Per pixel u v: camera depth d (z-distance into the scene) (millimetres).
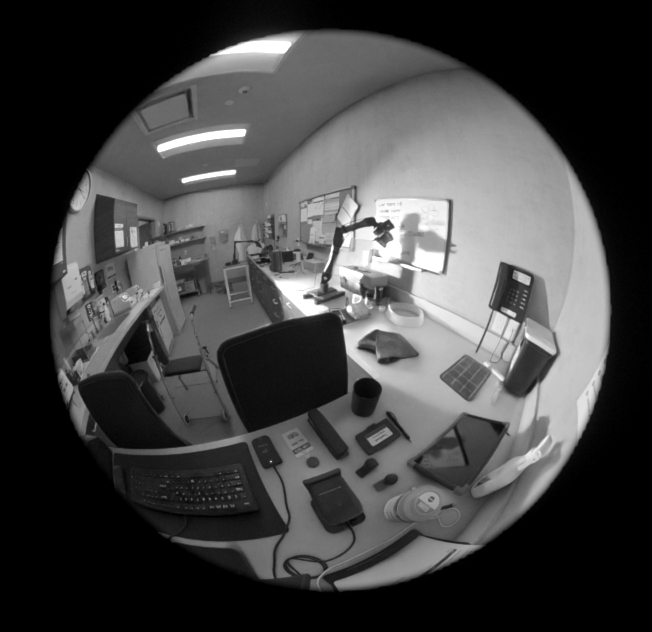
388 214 1106
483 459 194
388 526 158
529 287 426
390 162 928
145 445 274
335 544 124
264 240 4593
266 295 2398
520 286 468
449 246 816
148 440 287
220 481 229
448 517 127
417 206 894
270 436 401
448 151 563
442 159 623
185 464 238
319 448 380
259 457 324
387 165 960
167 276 1965
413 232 985
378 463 321
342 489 173
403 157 827
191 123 621
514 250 487
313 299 1278
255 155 2023
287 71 355
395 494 241
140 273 1530
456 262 806
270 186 3352
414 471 290
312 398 686
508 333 588
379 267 1346
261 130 1283
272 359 541
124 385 236
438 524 120
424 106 466
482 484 151
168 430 320
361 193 1271
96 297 640
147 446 281
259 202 4058
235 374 460
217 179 2698
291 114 1043
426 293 1037
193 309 1054
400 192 971
